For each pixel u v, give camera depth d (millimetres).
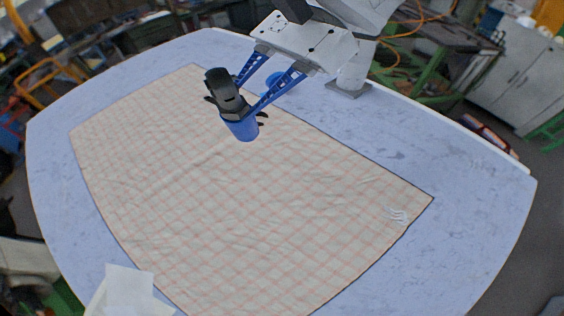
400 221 459
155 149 596
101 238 418
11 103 1021
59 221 430
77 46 1311
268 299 353
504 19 988
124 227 444
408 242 426
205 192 514
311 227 460
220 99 208
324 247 430
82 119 694
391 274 380
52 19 1035
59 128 670
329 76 793
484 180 512
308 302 348
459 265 373
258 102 251
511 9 1755
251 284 376
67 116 714
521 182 496
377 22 170
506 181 503
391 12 451
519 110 1463
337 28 193
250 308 338
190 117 672
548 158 1453
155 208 482
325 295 358
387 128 634
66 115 718
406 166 552
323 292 363
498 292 798
